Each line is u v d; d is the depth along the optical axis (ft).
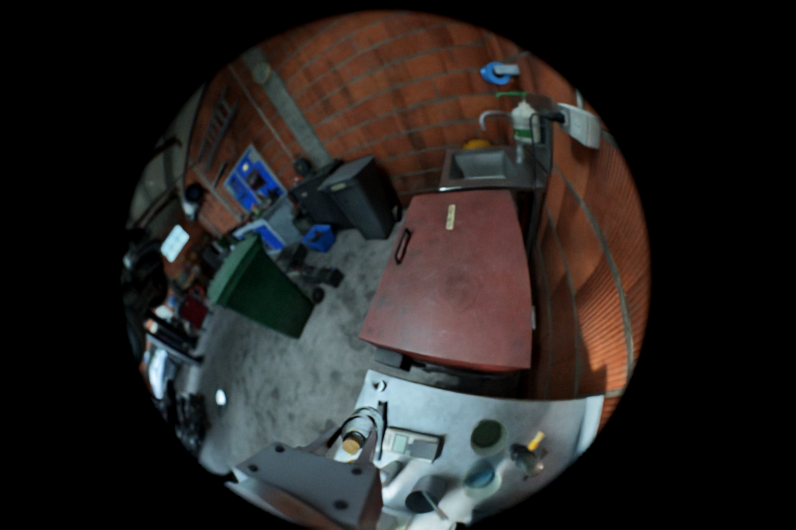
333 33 1.929
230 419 4.553
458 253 1.762
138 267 2.161
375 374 1.444
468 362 1.161
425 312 1.543
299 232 10.231
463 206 2.148
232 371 6.294
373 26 1.731
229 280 3.505
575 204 1.168
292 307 5.501
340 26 1.692
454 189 2.617
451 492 0.600
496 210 1.886
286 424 3.956
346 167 5.409
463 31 1.383
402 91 3.685
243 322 8.212
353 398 3.977
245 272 3.974
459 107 3.632
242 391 5.327
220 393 5.690
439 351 1.297
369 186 5.516
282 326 5.135
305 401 4.314
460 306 1.442
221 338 8.519
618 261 0.570
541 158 1.767
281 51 2.271
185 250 17.355
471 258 1.665
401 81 3.392
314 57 2.740
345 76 3.447
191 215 12.612
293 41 1.984
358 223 6.727
